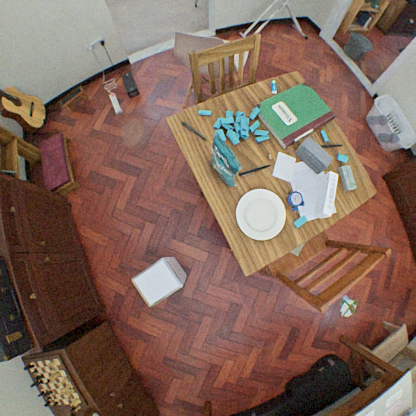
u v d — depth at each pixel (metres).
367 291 1.385
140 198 1.559
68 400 0.722
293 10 1.738
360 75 1.764
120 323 1.396
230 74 0.961
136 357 1.345
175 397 1.277
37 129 1.556
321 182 0.777
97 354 1.020
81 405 0.720
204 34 1.867
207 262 1.468
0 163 1.151
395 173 1.355
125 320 1.400
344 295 1.391
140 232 1.514
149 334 1.380
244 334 1.369
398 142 1.347
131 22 1.959
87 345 0.987
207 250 1.483
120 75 1.777
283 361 1.316
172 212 1.535
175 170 1.590
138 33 1.906
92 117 1.704
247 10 1.638
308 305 1.391
